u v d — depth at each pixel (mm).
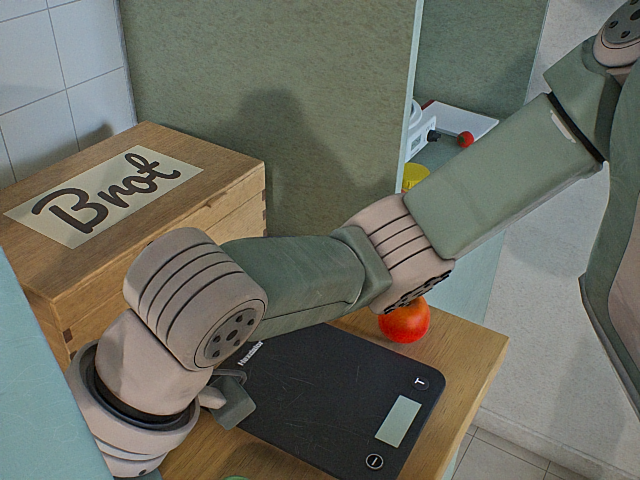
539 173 402
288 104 764
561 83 400
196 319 273
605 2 1069
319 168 788
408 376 665
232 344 302
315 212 830
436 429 632
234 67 781
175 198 691
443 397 666
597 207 1257
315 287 350
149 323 291
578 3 1092
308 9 684
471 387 678
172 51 823
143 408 294
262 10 717
